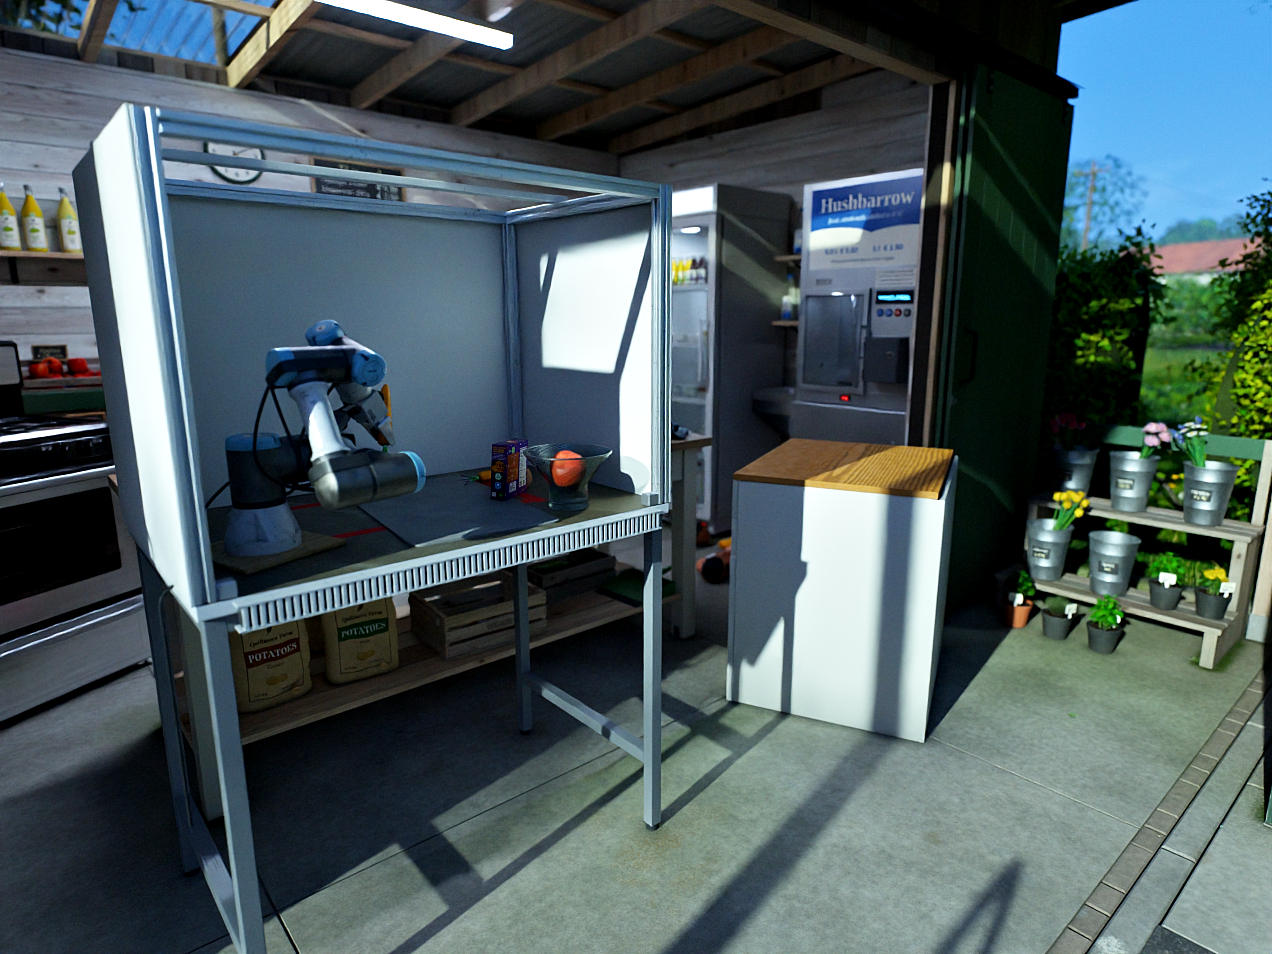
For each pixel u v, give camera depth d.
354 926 1.625
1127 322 3.913
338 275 1.818
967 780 2.131
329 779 2.137
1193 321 24.271
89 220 1.370
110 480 2.204
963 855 1.836
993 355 3.163
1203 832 1.925
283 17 3.198
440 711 2.501
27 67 3.328
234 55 3.853
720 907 1.676
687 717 2.463
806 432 3.747
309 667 2.385
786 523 2.365
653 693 1.843
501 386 2.159
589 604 2.899
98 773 2.165
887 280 3.351
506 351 2.148
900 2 2.375
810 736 2.352
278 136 1.119
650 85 4.221
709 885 1.741
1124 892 1.729
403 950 1.564
